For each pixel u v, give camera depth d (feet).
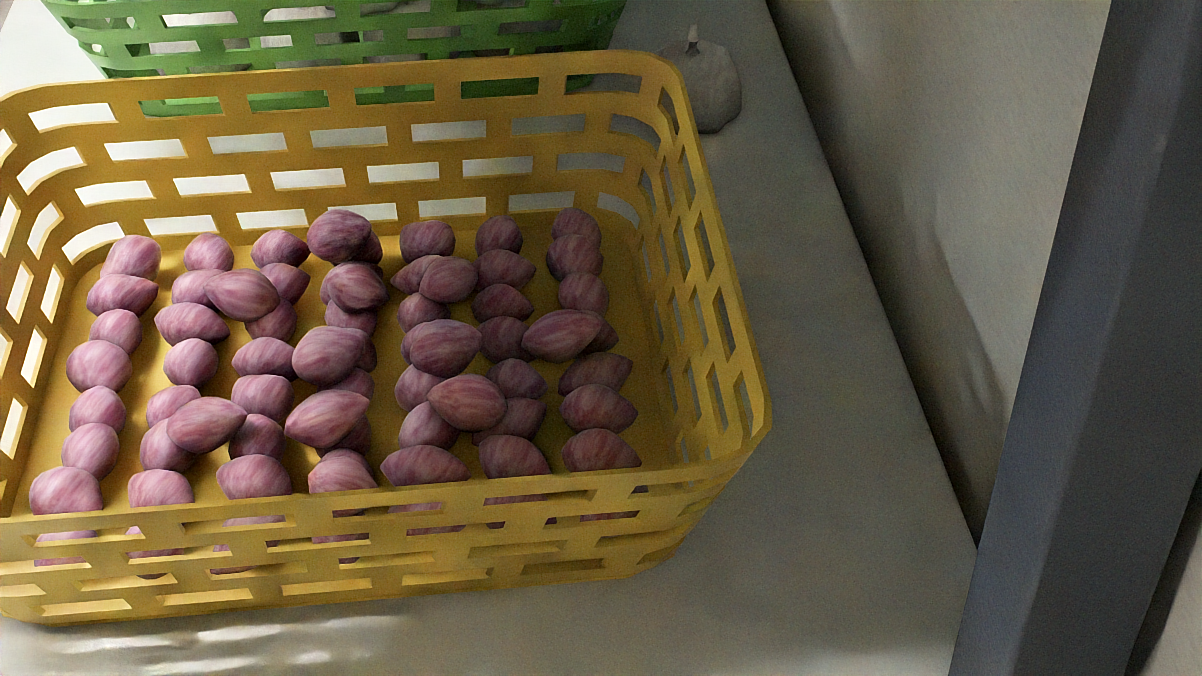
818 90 2.529
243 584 1.625
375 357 1.945
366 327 1.985
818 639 1.650
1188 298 1.048
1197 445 1.153
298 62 2.511
